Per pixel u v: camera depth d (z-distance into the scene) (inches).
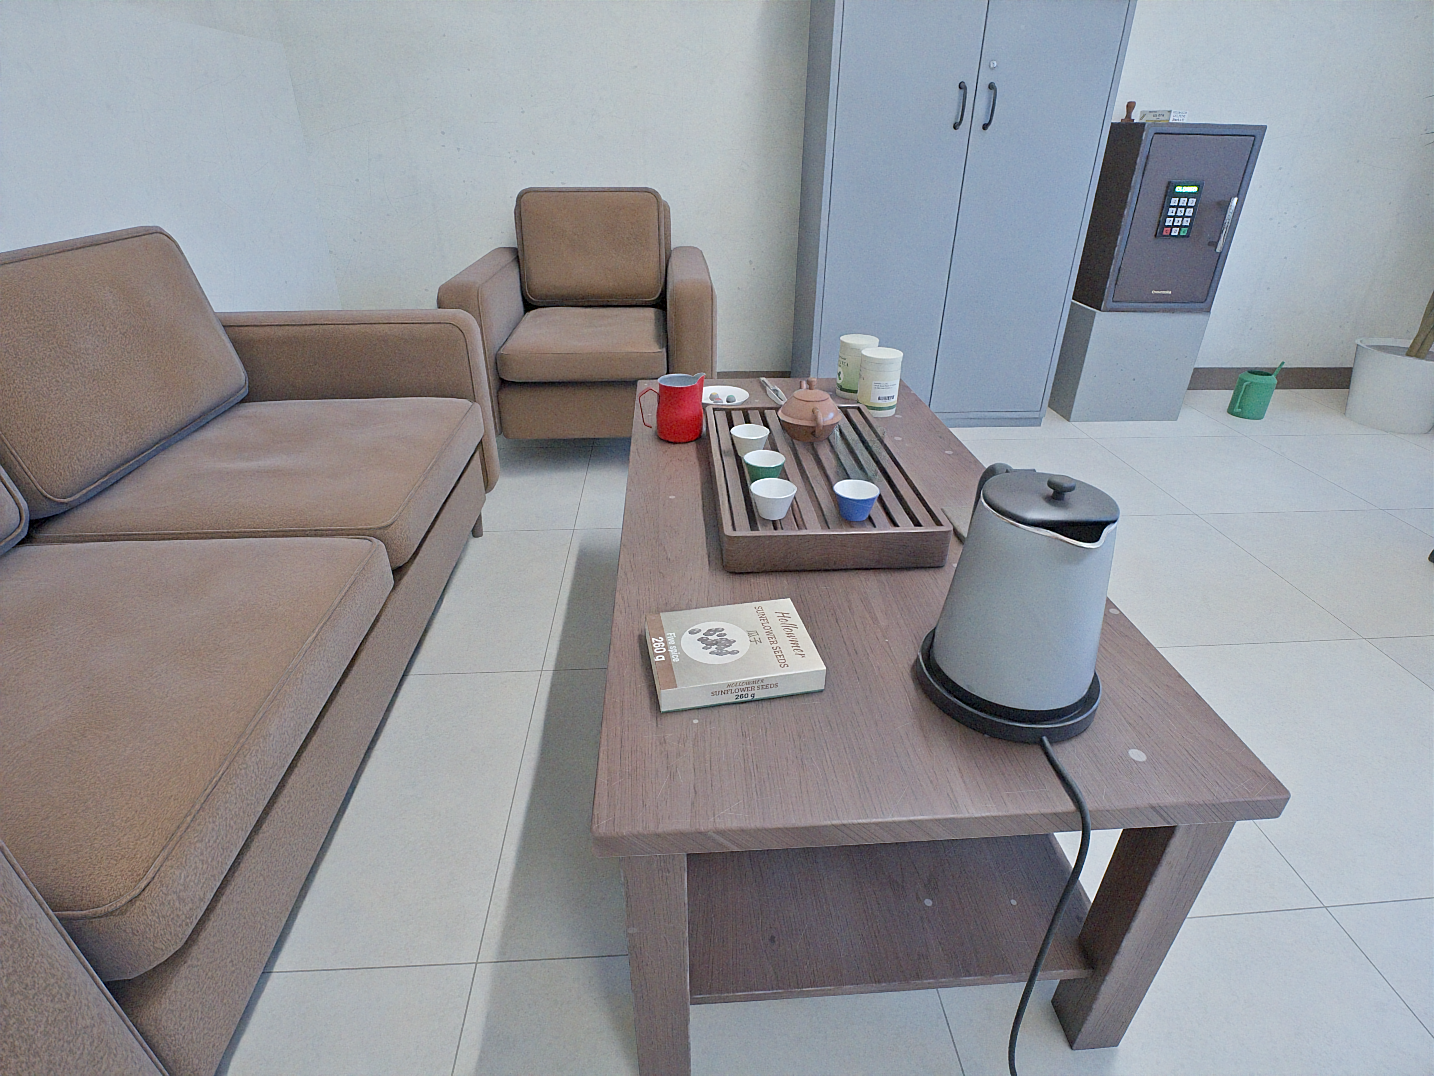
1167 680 30.39
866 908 34.79
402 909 40.30
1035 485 26.46
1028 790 25.25
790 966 32.32
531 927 39.48
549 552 74.75
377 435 56.41
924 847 37.81
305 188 98.85
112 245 52.07
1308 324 120.52
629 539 40.62
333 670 36.72
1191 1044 34.35
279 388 66.34
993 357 102.14
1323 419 112.18
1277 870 42.67
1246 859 43.35
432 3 92.34
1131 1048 34.23
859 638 32.83
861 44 83.17
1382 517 83.03
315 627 36.31
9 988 18.61
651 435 54.45
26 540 44.31
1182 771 26.01
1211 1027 35.02
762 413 53.71
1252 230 112.58
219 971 28.58
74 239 49.40
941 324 99.66
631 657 31.54
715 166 103.66
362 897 40.89
